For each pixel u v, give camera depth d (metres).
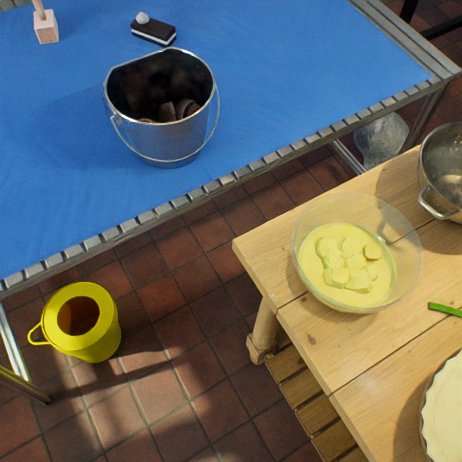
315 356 0.840
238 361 1.712
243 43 1.342
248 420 1.610
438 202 0.906
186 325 1.776
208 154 1.126
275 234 0.969
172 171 1.095
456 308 0.896
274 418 1.615
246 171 1.103
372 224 0.989
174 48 1.040
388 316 0.884
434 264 0.944
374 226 0.987
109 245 1.019
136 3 1.423
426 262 0.946
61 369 1.681
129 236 1.056
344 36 1.370
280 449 1.566
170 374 1.682
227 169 1.103
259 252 0.946
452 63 1.324
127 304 1.814
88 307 1.717
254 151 1.135
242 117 1.192
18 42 1.316
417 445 0.769
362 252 0.907
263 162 1.134
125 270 1.889
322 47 1.342
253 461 1.545
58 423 1.588
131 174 1.087
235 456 1.551
